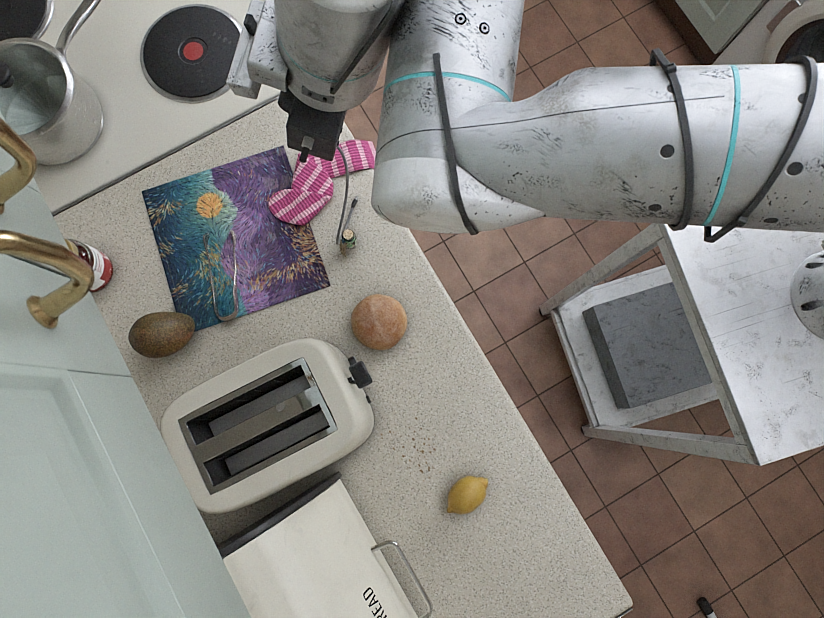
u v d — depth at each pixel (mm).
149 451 340
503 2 391
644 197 358
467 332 905
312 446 694
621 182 354
